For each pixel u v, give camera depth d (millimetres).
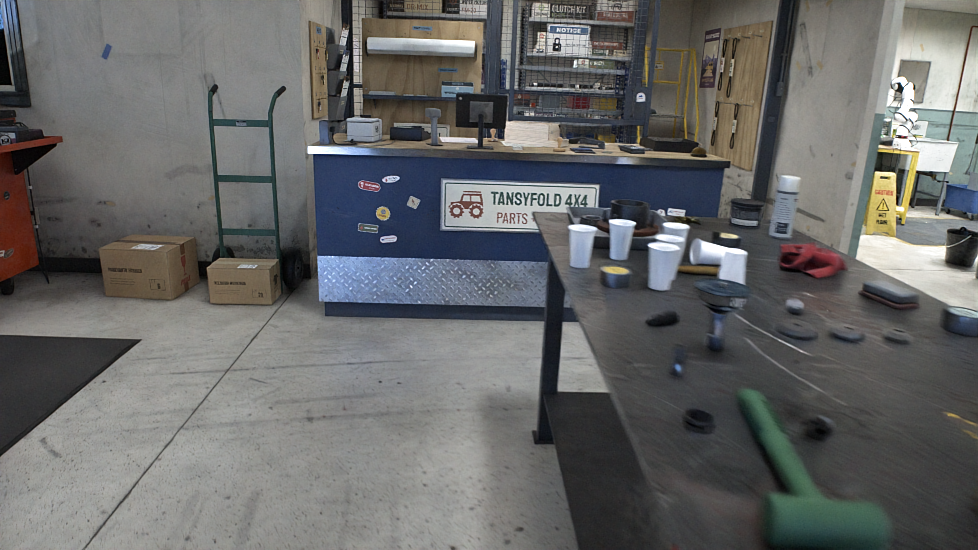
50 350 2863
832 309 1330
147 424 2319
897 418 884
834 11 4221
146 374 2700
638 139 6827
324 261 3322
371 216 3261
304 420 2407
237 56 3640
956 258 5043
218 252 3738
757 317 1267
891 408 913
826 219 4301
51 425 2271
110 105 3690
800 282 1512
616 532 1576
